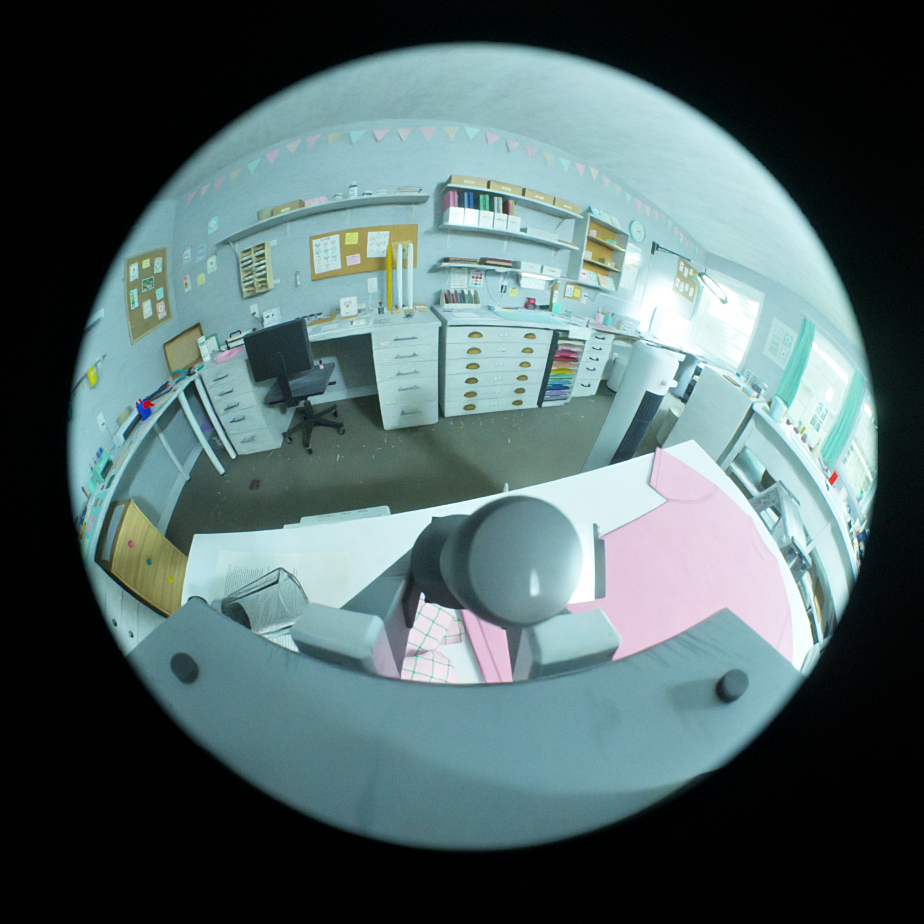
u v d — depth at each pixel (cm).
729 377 96.9
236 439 124.8
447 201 111.5
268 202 69.8
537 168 107.0
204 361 96.9
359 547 28.4
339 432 163.6
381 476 140.7
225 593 18.1
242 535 25.5
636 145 46.5
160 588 33.7
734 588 21.3
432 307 170.1
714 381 98.8
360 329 115.9
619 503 36.8
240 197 51.5
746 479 87.2
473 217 118.8
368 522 31.4
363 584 24.9
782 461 58.9
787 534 31.1
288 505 116.2
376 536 30.0
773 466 65.5
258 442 134.2
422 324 125.7
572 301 203.3
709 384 102.9
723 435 98.4
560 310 190.6
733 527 31.0
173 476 93.5
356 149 67.5
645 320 238.1
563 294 196.4
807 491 39.5
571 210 123.0
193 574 17.5
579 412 213.2
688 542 29.8
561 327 154.0
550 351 169.2
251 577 21.4
